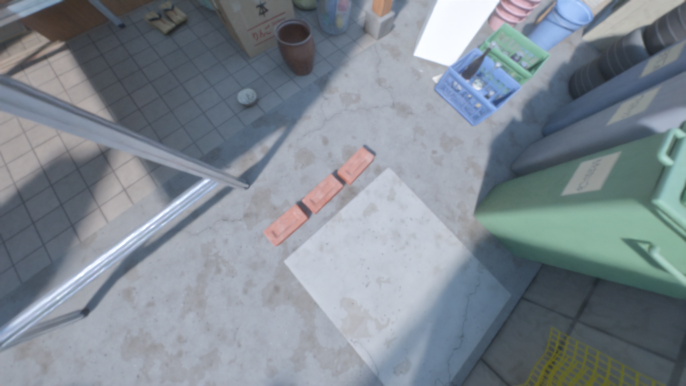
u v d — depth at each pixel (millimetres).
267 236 729
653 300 506
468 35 919
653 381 366
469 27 884
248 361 668
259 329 698
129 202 782
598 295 605
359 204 851
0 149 800
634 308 521
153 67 971
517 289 803
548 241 607
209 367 654
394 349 709
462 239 844
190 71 980
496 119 1038
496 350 701
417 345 718
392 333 724
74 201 766
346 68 1055
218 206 806
